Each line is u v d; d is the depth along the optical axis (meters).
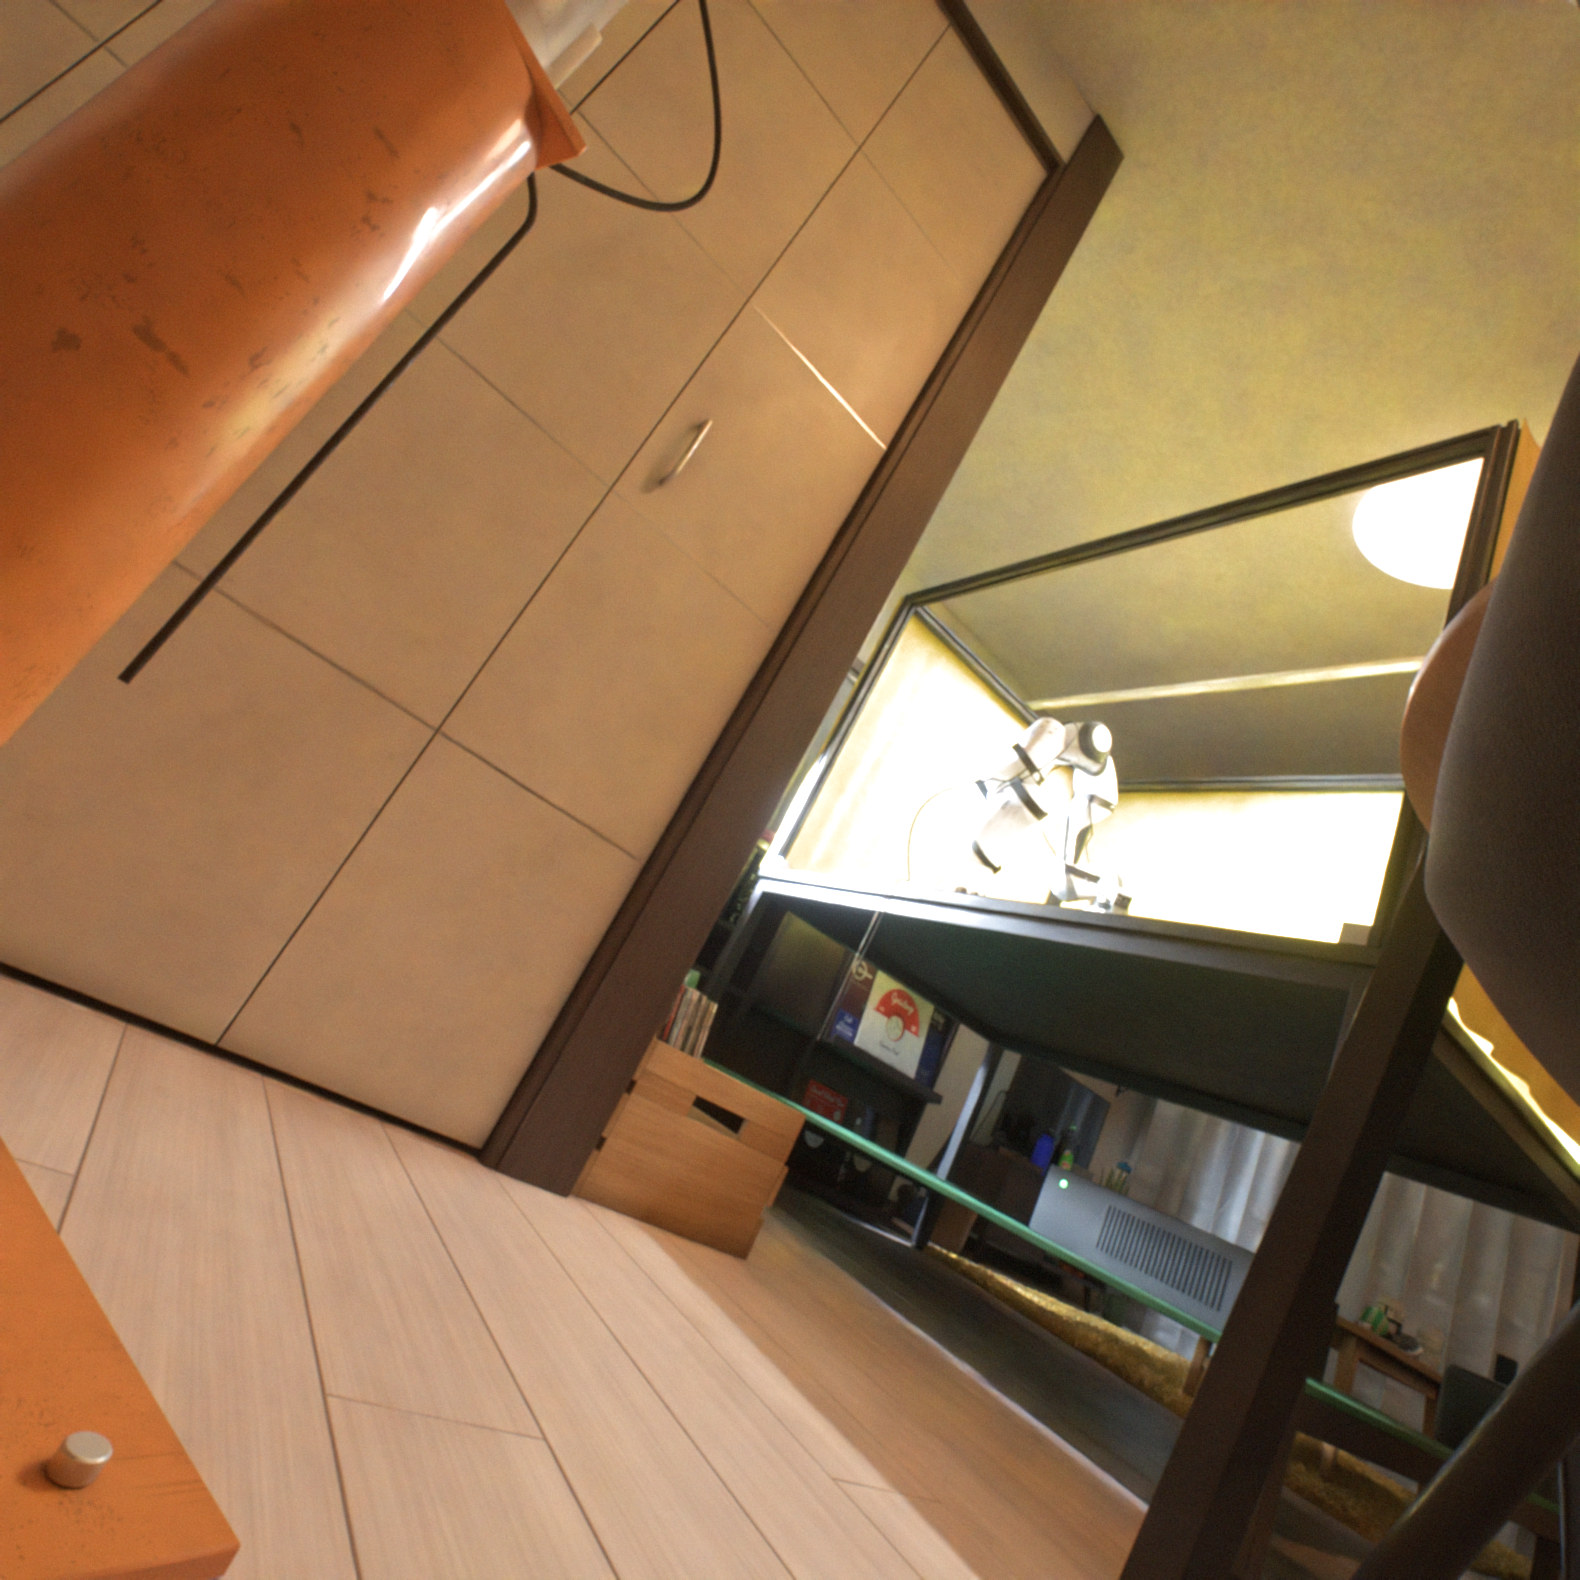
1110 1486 1.121
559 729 1.188
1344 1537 1.626
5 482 0.341
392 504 1.070
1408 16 1.541
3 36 0.864
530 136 0.505
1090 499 2.914
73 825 0.885
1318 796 2.752
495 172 0.493
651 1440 0.608
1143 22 1.723
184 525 0.415
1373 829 2.557
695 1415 0.686
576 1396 0.615
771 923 2.788
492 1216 0.914
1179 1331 3.823
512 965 1.144
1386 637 2.834
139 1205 0.561
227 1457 0.388
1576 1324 0.321
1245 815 2.907
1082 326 2.369
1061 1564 0.772
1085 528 3.044
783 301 1.423
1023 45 1.773
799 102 1.451
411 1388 0.517
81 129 0.370
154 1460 0.347
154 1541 0.311
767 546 1.394
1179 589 3.091
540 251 1.185
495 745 1.138
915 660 2.952
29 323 0.344
